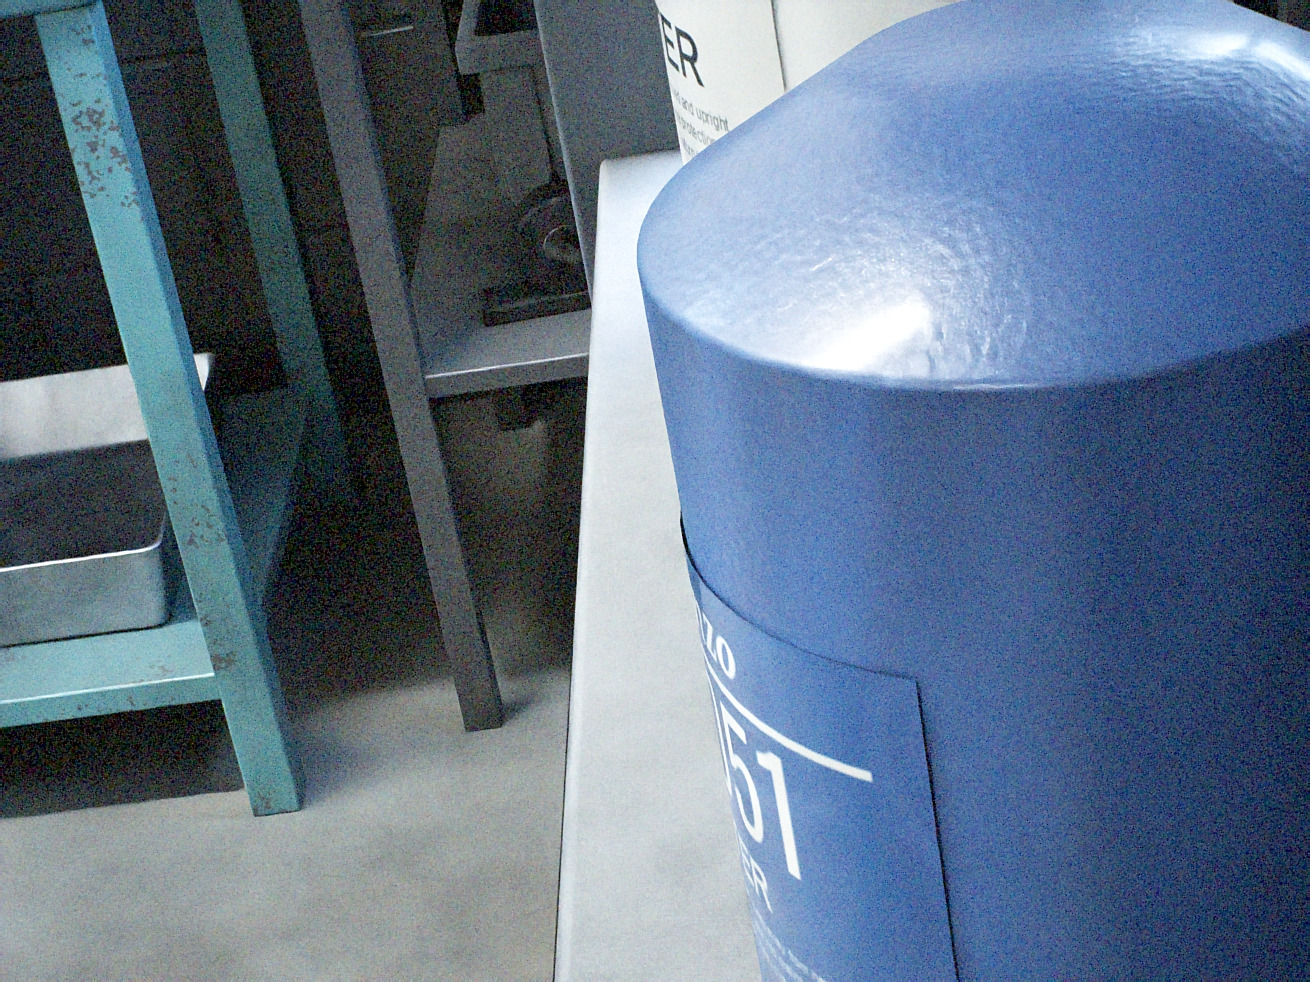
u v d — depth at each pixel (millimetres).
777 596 315
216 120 2785
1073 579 294
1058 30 324
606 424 569
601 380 586
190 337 2896
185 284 2868
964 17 332
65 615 2358
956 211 296
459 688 2373
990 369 286
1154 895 312
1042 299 288
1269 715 303
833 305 297
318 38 2107
